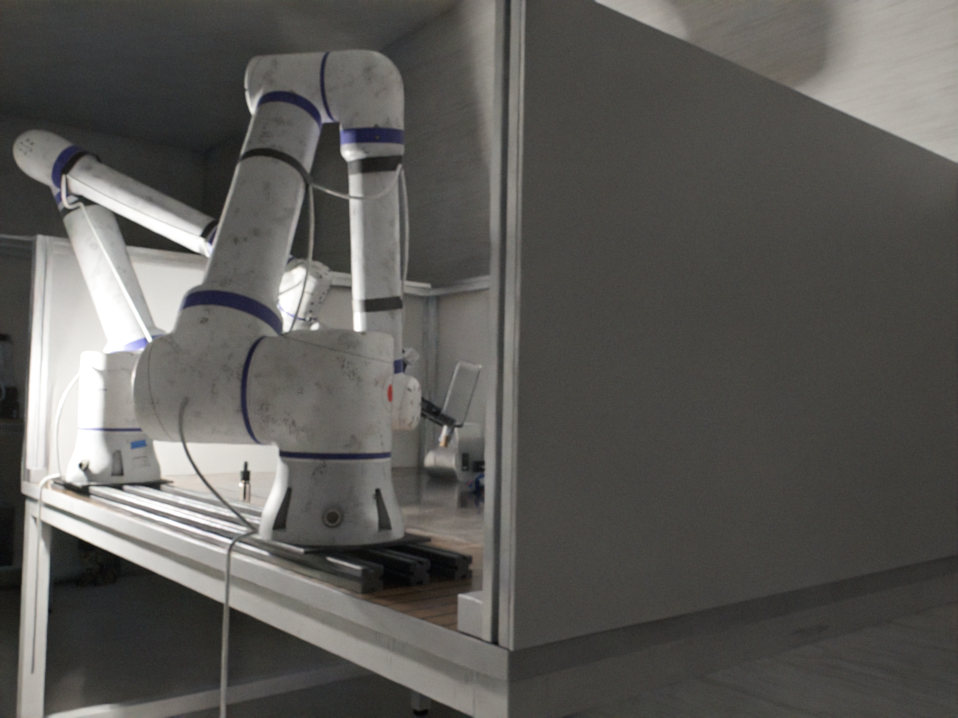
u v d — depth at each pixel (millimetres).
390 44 3792
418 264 3535
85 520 1863
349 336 1182
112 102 4633
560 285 852
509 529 813
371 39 3757
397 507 1228
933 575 1359
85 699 3067
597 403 881
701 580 980
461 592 1046
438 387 3075
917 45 1968
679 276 969
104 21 3629
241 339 1247
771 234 1087
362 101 1510
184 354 1230
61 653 3606
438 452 2580
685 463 968
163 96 4524
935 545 1353
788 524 1095
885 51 2027
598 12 897
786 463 1095
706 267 1001
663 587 938
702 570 982
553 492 839
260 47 3867
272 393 1187
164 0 3426
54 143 2054
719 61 1027
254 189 1396
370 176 1540
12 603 4445
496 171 853
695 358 984
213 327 1248
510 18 861
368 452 1191
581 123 877
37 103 4672
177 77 4251
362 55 1518
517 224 825
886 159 1284
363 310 1578
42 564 2243
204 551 1349
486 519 839
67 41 3843
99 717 2321
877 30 2045
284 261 1396
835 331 1179
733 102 1043
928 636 1887
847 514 1187
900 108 1992
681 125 979
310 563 1130
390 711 3017
